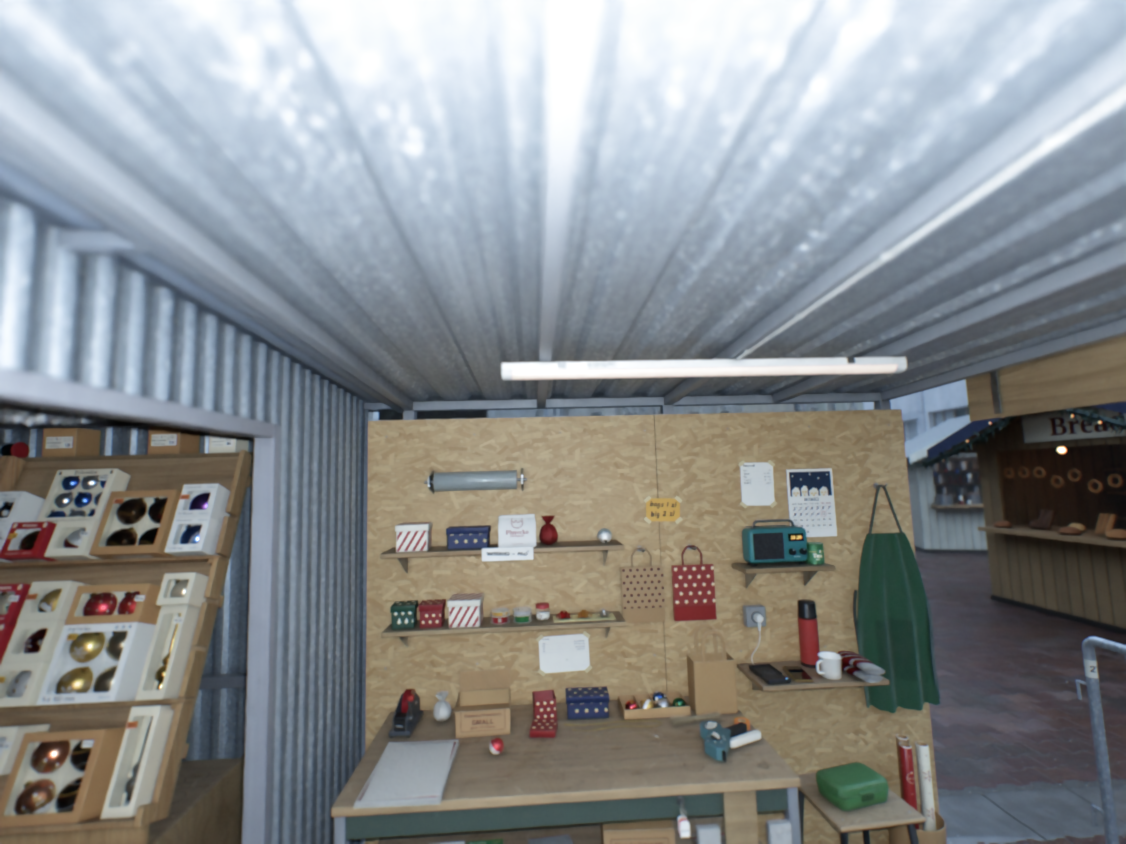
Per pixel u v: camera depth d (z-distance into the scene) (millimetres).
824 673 2045
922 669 2250
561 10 439
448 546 2080
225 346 1273
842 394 2454
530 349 1585
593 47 525
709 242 969
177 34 496
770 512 2308
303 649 1644
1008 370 1855
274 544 1479
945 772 3108
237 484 1958
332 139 672
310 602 1721
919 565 9678
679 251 1012
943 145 693
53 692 1622
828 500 2324
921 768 2080
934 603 6963
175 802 1692
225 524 1883
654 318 1390
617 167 747
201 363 1186
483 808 1549
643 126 660
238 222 841
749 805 1580
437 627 2053
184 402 1112
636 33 531
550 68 499
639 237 915
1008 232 968
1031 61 559
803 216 897
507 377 1568
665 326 1406
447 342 1549
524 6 479
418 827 1533
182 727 1625
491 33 517
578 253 994
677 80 570
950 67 587
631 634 2221
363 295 1134
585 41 470
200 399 1178
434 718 2062
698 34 514
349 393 2111
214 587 1803
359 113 604
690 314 1318
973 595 7334
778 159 718
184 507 1887
